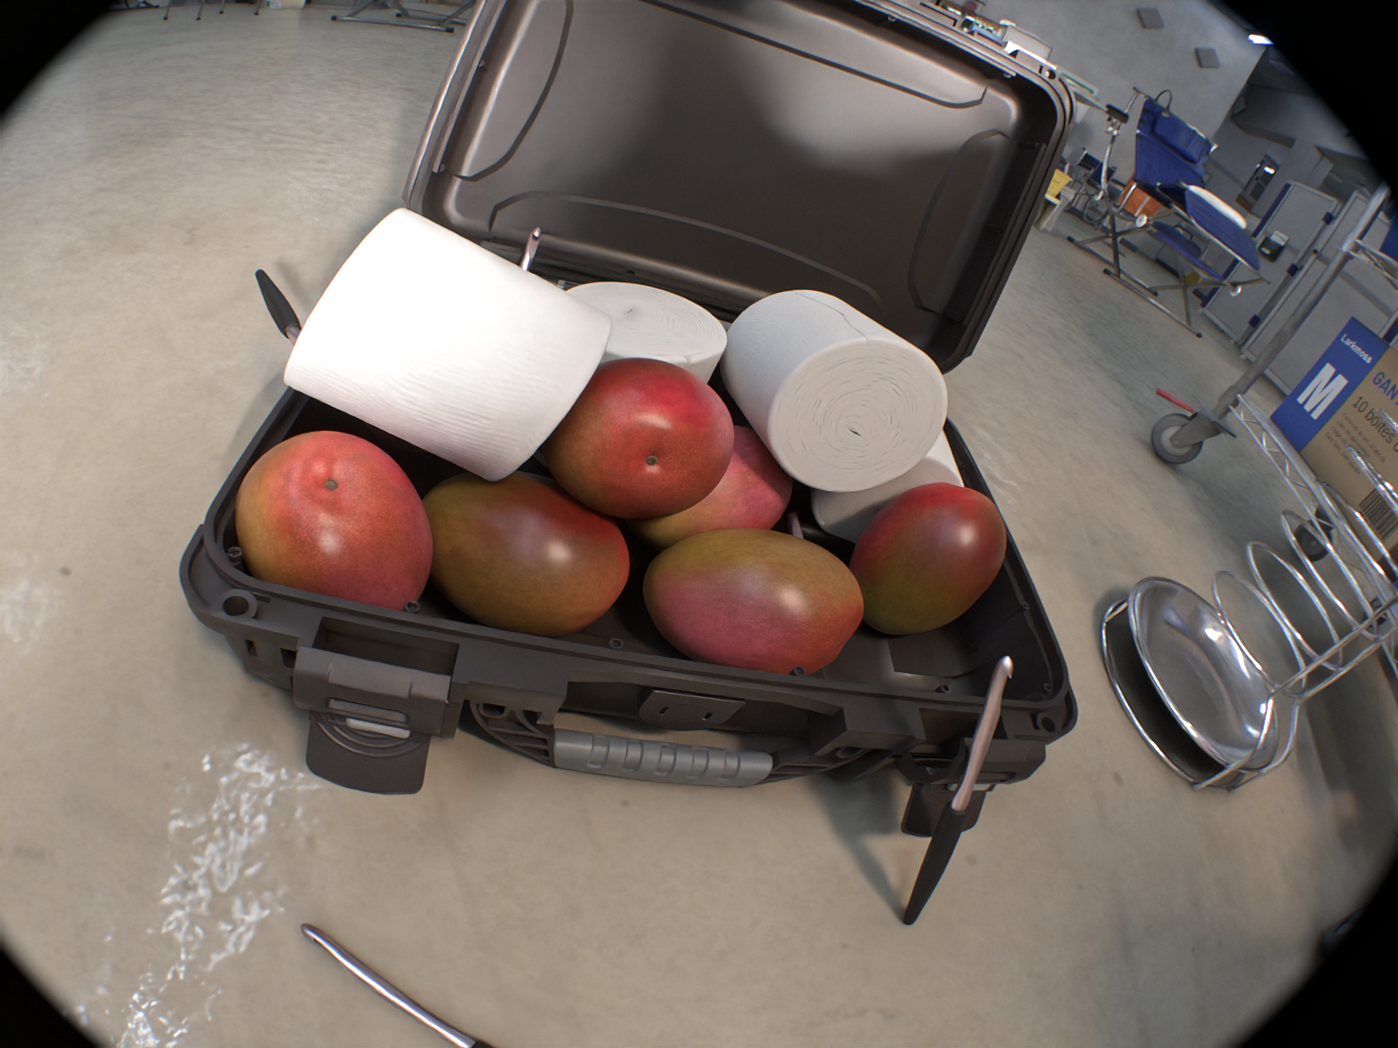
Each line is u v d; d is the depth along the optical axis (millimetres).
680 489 318
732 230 527
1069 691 364
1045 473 759
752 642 346
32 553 289
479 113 444
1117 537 718
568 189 495
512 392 285
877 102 467
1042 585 586
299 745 289
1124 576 659
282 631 242
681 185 502
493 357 276
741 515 403
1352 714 681
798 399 364
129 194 602
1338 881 420
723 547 361
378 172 808
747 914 300
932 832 308
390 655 283
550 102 450
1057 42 5411
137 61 1213
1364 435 629
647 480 309
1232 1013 289
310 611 252
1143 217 2559
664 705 311
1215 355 2720
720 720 324
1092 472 824
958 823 279
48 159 630
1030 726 333
